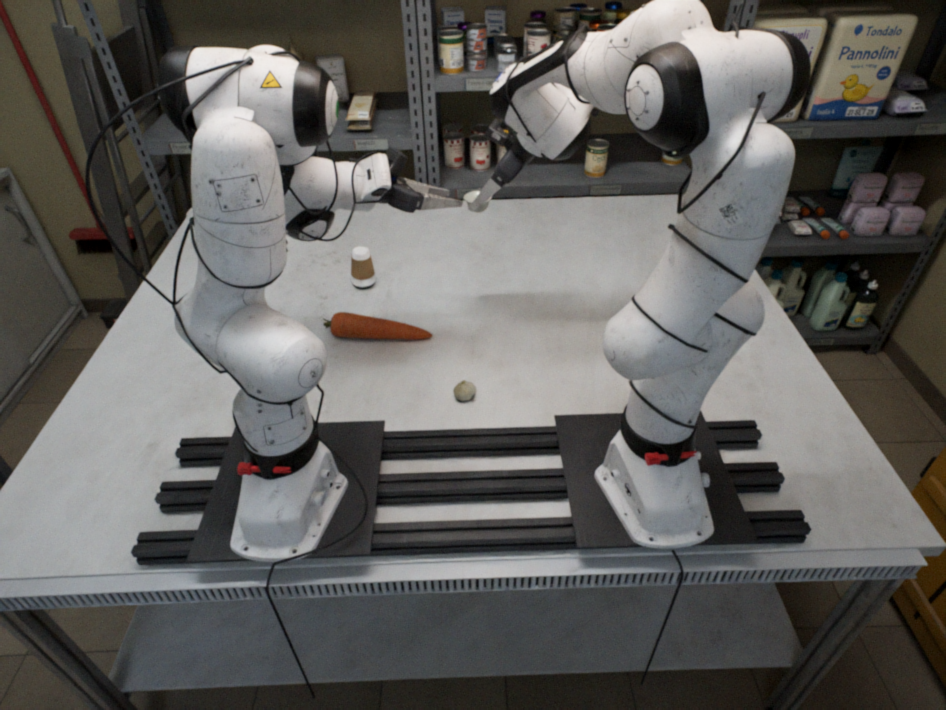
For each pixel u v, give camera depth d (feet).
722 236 2.368
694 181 2.388
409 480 3.660
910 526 3.523
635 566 3.362
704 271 2.494
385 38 7.288
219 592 3.359
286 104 2.504
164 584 3.325
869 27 6.078
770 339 4.796
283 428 3.085
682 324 2.636
